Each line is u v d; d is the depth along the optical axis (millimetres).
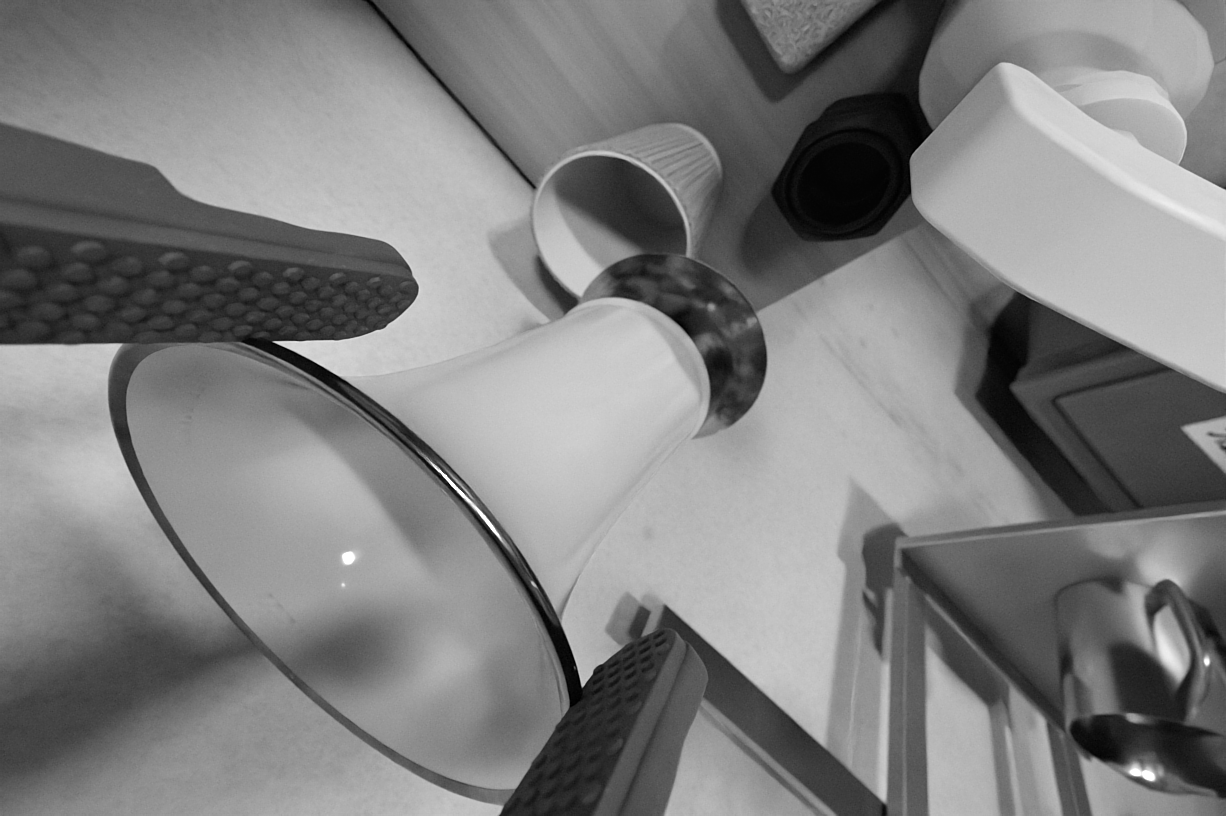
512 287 401
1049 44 169
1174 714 368
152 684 219
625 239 402
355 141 361
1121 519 410
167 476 169
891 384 803
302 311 107
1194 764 416
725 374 257
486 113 421
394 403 124
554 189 334
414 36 406
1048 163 113
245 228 89
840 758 444
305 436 177
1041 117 114
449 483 96
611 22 352
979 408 1012
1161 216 108
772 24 304
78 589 216
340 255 103
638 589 375
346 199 341
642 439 193
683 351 230
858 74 324
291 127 336
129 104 288
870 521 617
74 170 74
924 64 216
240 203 301
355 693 188
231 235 86
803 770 350
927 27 303
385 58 402
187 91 307
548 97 395
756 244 407
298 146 334
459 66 407
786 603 472
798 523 528
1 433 219
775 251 405
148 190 80
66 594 214
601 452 170
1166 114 135
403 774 257
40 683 204
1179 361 123
